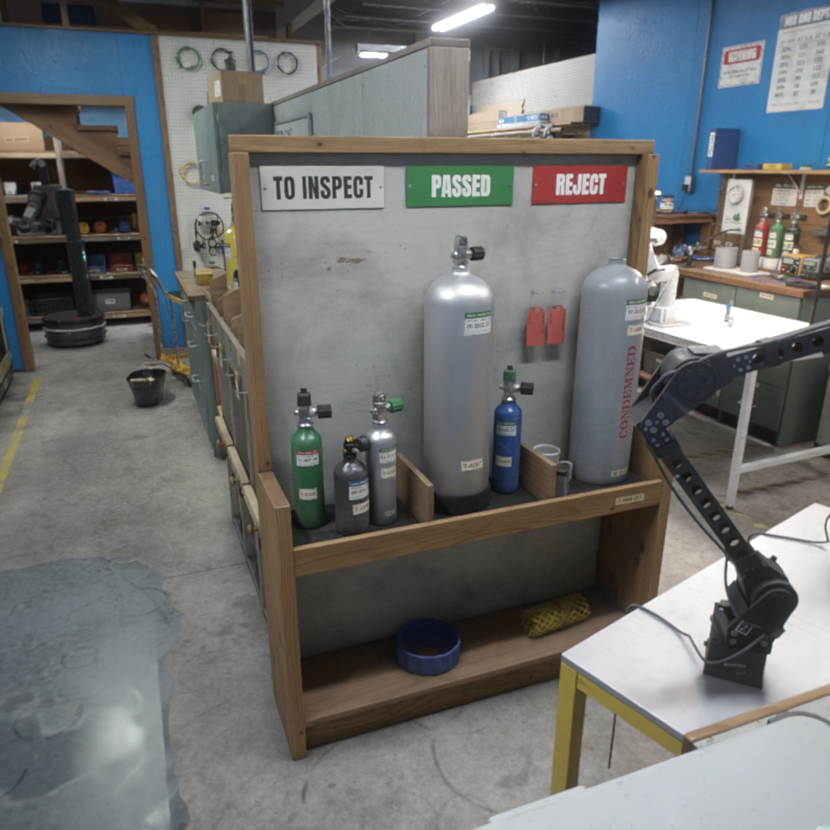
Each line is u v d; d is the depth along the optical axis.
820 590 1.415
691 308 4.090
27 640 2.440
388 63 2.039
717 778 0.497
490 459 2.197
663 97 5.488
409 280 1.915
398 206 1.840
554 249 2.046
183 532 3.163
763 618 1.121
